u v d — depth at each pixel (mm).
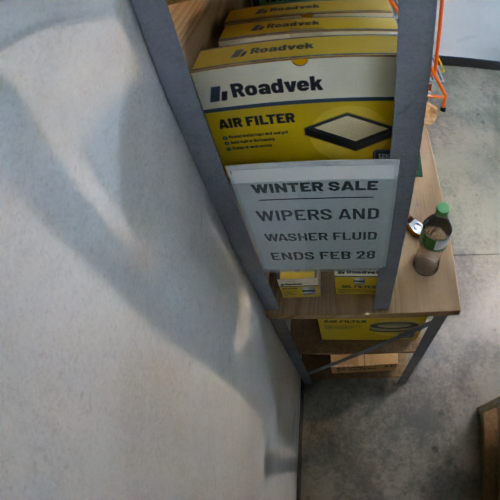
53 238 234
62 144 238
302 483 1465
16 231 193
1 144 171
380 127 511
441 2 1846
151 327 386
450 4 2401
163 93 406
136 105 348
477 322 1783
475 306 1827
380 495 1405
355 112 489
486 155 2342
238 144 540
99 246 296
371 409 1623
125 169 337
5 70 160
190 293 501
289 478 1212
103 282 301
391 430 1562
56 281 236
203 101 470
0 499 126
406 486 1414
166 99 416
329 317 941
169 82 391
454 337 1758
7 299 181
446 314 918
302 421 1602
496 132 2453
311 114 494
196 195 528
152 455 347
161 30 330
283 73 437
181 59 365
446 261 972
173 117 440
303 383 1677
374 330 1208
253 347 832
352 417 1611
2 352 170
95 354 278
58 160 235
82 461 229
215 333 593
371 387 1677
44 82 204
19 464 158
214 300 596
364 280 882
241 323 746
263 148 548
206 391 533
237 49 444
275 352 1081
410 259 985
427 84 388
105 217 306
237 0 649
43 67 199
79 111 254
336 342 1296
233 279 704
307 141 537
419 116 430
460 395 1607
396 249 687
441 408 1587
